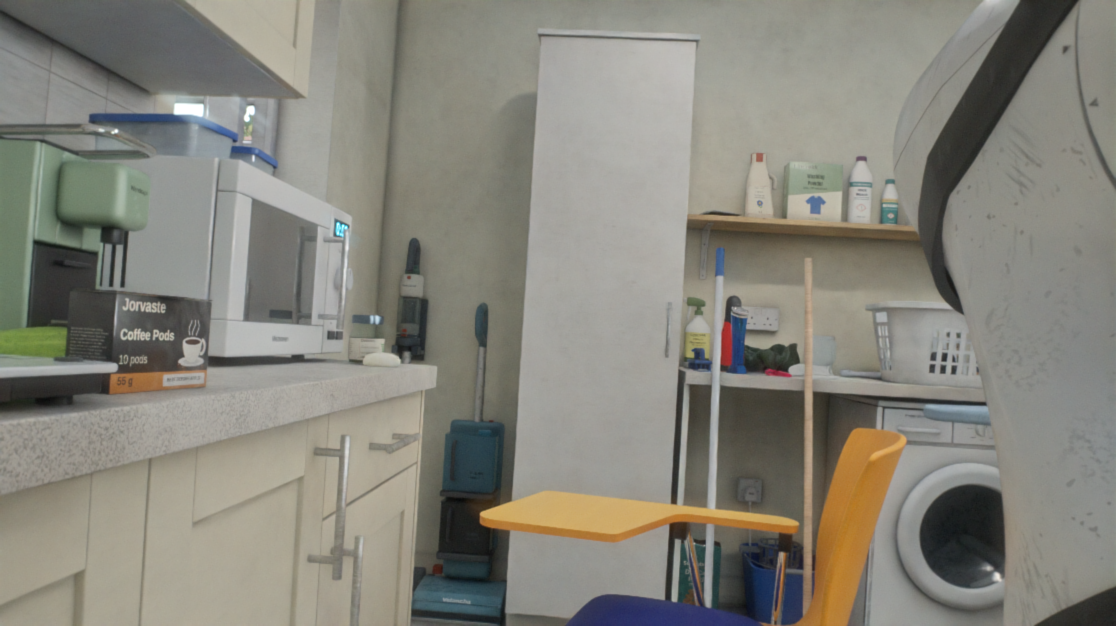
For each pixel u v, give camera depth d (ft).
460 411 10.427
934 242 0.829
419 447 4.966
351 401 3.378
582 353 8.450
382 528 4.332
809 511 7.778
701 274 10.270
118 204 2.655
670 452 8.358
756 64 10.328
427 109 10.586
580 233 8.492
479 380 9.770
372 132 9.863
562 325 8.473
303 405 2.842
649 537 8.343
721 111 10.338
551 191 8.526
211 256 3.483
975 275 0.731
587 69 8.544
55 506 1.667
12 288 2.536
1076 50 0.609
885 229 9.387
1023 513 0.643
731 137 10.319
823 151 10.238
